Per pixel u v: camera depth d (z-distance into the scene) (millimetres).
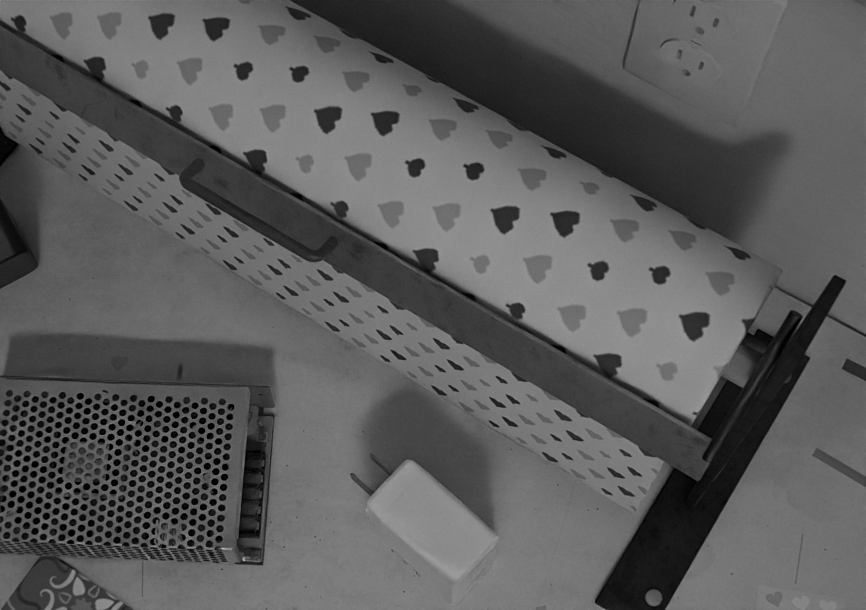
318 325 876
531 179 665
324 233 689
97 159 825
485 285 668
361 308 774
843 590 810
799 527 824
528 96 864
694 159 815
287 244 674
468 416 853
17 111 837
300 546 826
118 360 871
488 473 840
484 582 816
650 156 841
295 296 825
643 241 652
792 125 733
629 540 823
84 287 889
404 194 671
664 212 670
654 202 677
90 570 824
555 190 662
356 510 833
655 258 648
